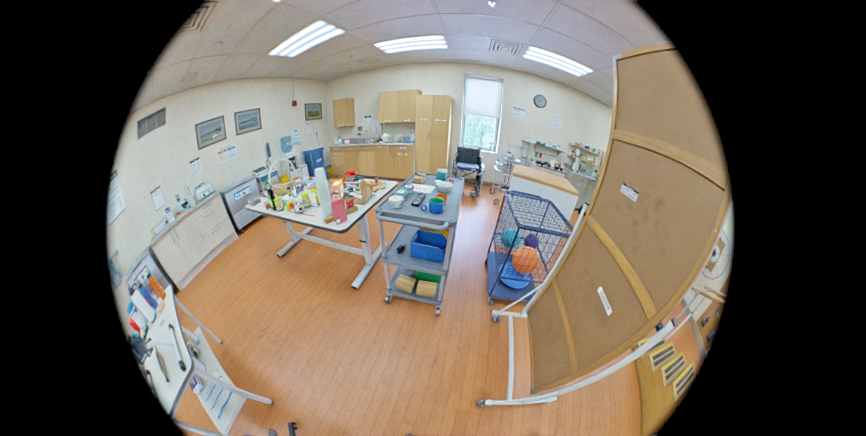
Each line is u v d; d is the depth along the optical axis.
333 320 1.206
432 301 1.249
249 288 1.281
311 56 1.712
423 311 1.346
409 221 0.834
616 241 0.393
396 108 3.281
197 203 1.134
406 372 0.920
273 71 1.684
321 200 1.013
